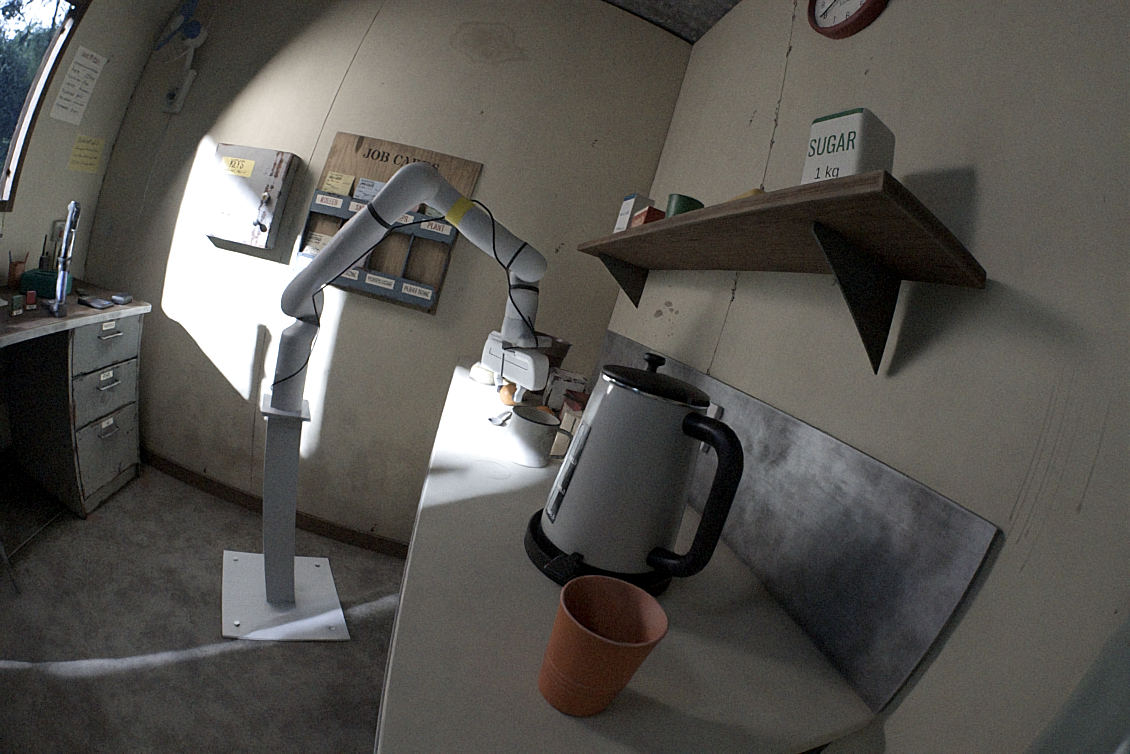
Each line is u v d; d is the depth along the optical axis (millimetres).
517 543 489
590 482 431
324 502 1545
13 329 450
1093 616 105
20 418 687
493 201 1433
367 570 1485
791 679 334
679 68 1422
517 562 450
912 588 307
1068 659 110
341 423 1497
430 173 844
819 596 423
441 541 442
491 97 1346
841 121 387
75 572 633
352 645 1098
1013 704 141
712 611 444
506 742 221
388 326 1460
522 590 404
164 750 402
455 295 1480
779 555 515
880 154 367
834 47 583
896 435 406
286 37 1119
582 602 305
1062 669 111
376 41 1210
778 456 581
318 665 959
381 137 1310
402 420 1536
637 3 1278
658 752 235
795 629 428
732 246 639
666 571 405
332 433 1498
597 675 245
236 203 1180
